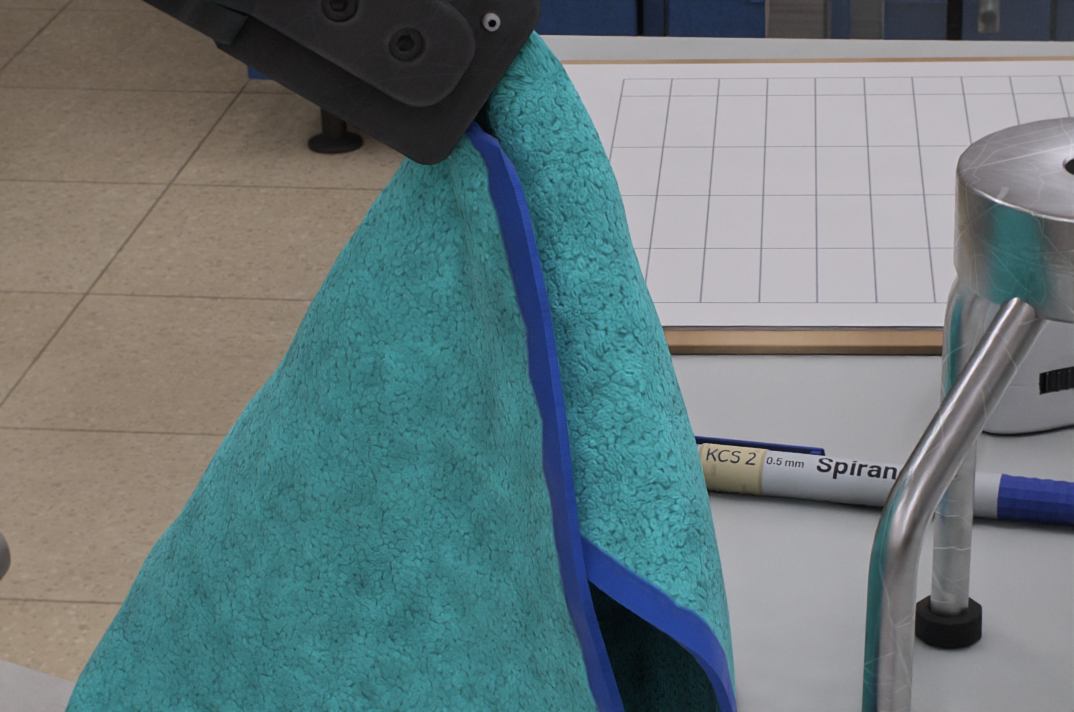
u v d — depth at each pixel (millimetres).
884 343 723
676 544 450
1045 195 479
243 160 3142
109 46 3522
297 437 492
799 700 573
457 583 482
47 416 2555
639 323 452
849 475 645
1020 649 589
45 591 2260
